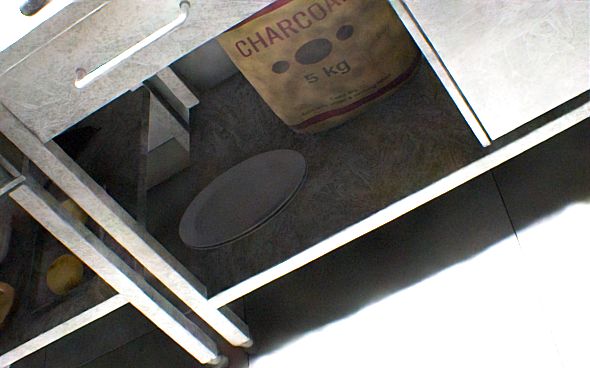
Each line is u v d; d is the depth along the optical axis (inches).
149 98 88.34
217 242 73.21
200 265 74.21
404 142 70.22
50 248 78.97
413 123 71.04
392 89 72.30
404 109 72.69
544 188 69.82
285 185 73.62
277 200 72.97
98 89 57.74
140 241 66.39
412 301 70.07
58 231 64.77
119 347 85.82
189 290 70.09
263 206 73.45
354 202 69.01
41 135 59.54
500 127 63.52
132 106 87.02
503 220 70.13
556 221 67.17
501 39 58.85
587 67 60.85
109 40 55.54
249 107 84.95
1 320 74.64
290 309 76.69
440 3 56.73
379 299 72.04
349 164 72.10
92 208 63.97
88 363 86.69
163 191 98.19
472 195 73.59
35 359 91.84
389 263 73.90
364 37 69.26
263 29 68.38
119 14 54.45
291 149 77.40
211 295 71.14
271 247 70.89
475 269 68.64
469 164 64.94
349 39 69.03
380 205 67.27
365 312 71.98
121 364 83.95
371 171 70.19
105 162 83.14
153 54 56.52
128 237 66.03
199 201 78.34
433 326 67.43
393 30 70.39
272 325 76.64
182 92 89.41
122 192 78.25
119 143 83.90
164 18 54.97
